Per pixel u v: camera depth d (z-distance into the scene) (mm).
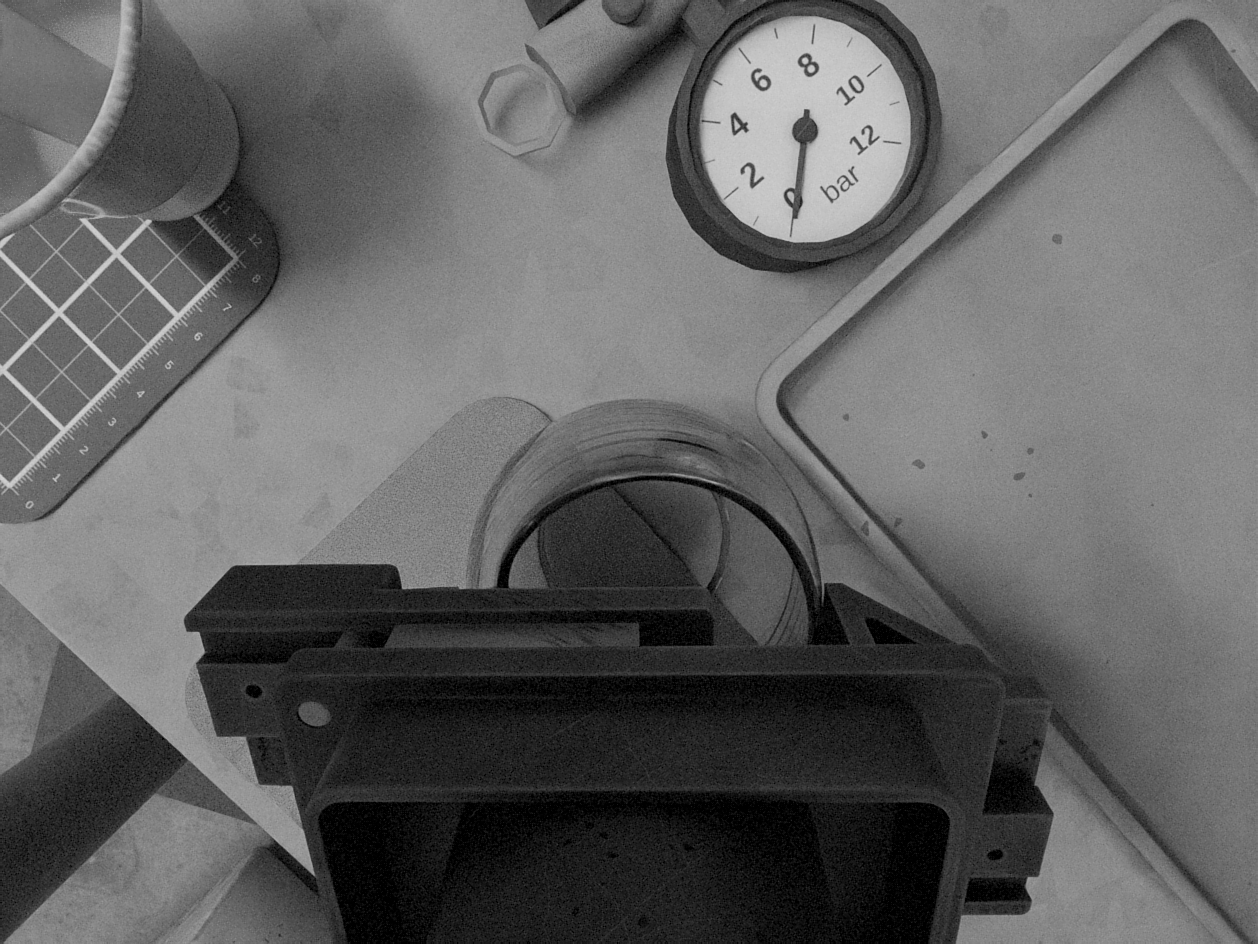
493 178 244
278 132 241
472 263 248
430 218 245
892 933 126
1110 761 274
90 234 240
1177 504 262
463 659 119
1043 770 277
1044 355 254
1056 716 270
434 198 245
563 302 250
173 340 245
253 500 255
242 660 138
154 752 828
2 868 616
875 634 173
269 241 242
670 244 249
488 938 90
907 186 223
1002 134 248
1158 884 284
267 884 1143
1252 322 255
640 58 232
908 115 226
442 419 254
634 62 231
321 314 248
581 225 247
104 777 752
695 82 217
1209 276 253
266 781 158
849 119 226
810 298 252
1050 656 268
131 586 258
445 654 121
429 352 251
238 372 250
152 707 263
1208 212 250
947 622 247
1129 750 274
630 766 103
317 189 243
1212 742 274
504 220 246
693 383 255
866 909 132
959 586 264
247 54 237
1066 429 258
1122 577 265
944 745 118
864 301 233
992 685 113
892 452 257
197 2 235
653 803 101
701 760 104
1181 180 248
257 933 1068
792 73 224
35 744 1180
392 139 242
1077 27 244
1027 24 243
